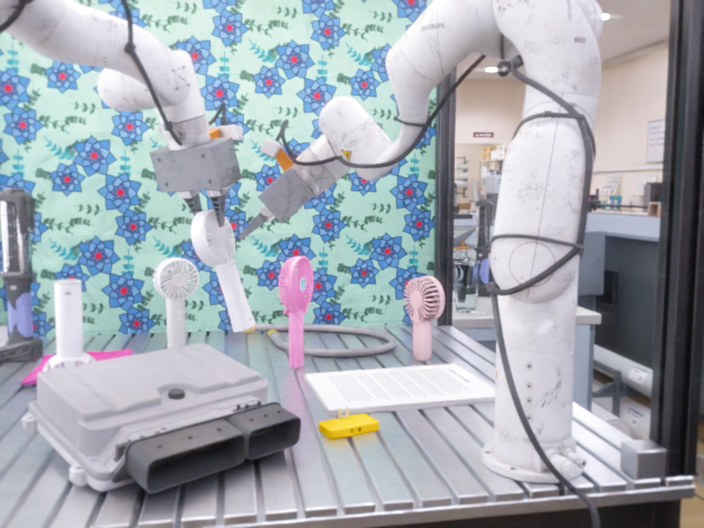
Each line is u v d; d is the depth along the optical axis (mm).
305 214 1671
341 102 1044
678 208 784
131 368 956
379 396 1104
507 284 739
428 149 1709
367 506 750
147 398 865
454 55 915
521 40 786
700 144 781
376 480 810
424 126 999
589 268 3880
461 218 6016
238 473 829
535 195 714
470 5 868
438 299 1338
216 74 1599
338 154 1122
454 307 2198
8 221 1335
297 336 1304
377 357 1404
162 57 945
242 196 1640
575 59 758
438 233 1699
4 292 1566
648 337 3892
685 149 772
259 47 1610
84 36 879
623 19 8260
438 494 772
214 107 1606
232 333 1633
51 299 1587
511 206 728
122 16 1549
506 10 786
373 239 1709
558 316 806
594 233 3865
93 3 1535
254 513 728
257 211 1650
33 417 897
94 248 1591
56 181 1561
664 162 808
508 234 725
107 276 1603
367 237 1705
